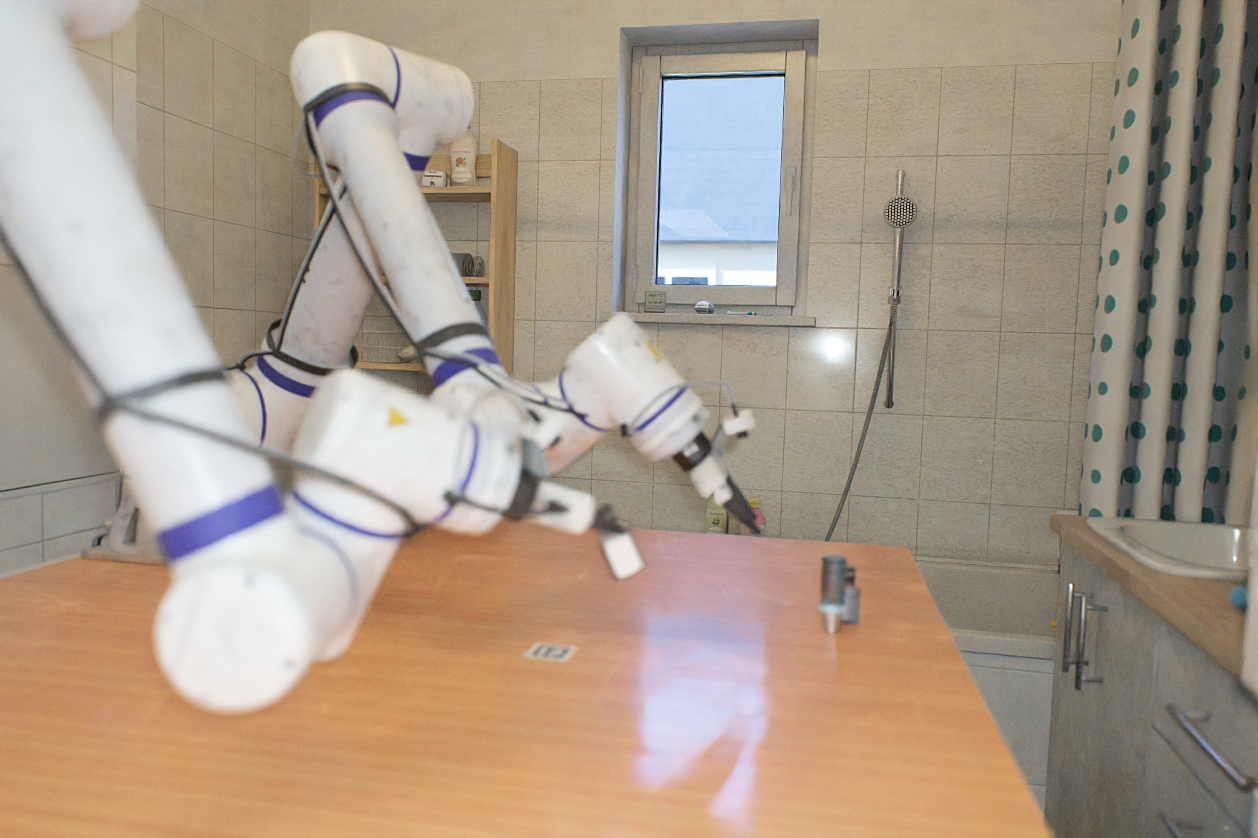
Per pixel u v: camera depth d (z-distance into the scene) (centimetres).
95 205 62.1
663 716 90.3
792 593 137.5
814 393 282.0
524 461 87.9
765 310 301.0
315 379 155.5
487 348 113.7
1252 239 185.8
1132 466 202.2
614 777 77.2
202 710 88.4
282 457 61.8
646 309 294.8
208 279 264.7
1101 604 168.0
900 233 263.2
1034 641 202.2
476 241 301.7
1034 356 268.2
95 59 196.8
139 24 234.5
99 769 75.9
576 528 82.2
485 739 83.8
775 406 284.8
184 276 254.9
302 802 71.5
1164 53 195.0
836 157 276.2
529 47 294.0
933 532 277.3
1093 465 195.7
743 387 286.5
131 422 62.2
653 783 76.4
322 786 74.2
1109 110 259.9
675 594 134.9
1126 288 189.1
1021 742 204.6
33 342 184.5
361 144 121.6
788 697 96.2
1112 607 161.6
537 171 295.9
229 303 274.4
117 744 80.6
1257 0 188.8
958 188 269.6
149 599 124.5
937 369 274.0
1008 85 265.0
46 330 187.4
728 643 113.2
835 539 283.5
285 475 306.9
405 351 294.5
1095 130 261.0
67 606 120.2
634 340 112.6
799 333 281.8
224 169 269.4
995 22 264.8
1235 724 112.5
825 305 279.7
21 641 106.3
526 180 296.8
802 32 287.1
